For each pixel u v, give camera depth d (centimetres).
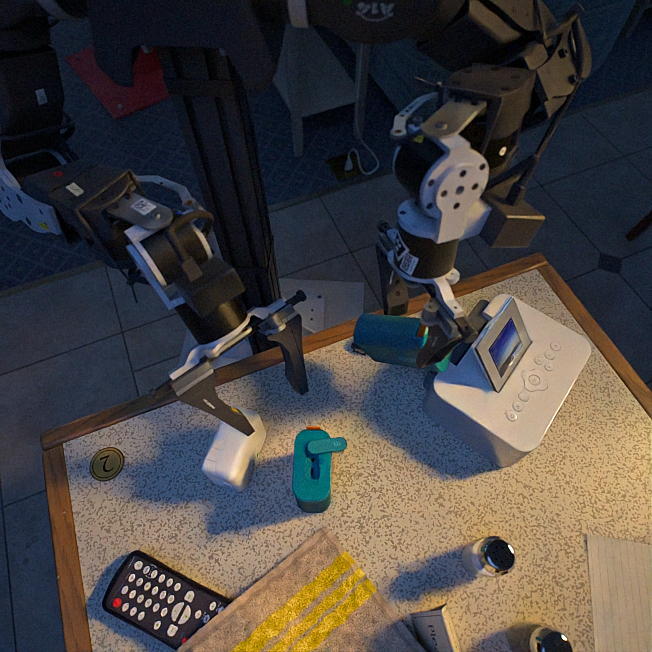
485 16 39.4
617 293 160.2
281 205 179.0
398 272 44.4
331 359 66.1
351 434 61.0
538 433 53.4
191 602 50.3
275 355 66.4
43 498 128.7
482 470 58.8
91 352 149.8
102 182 44.7
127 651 49.9
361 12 36.5
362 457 59.6
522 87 38.2
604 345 67.1
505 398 55.4
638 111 205.2
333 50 226.7
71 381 145.1
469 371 58.0
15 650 112.2
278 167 189.1
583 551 54.4
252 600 50.4
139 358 148.7
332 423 61.7
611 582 52.9
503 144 41.5
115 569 53.6
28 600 117.1
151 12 36.0
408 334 50.5
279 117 203.5
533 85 41.6
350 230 173.5
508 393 55.7
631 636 50.4
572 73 45.1
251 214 58.5
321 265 165.9
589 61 47.6
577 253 168.4
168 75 43.1
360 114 187.0
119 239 46.1
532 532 55.4
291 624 49.9
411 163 37.1
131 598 50.6
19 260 167.1
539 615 51.4
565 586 52.7
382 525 55.8
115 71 40.3
